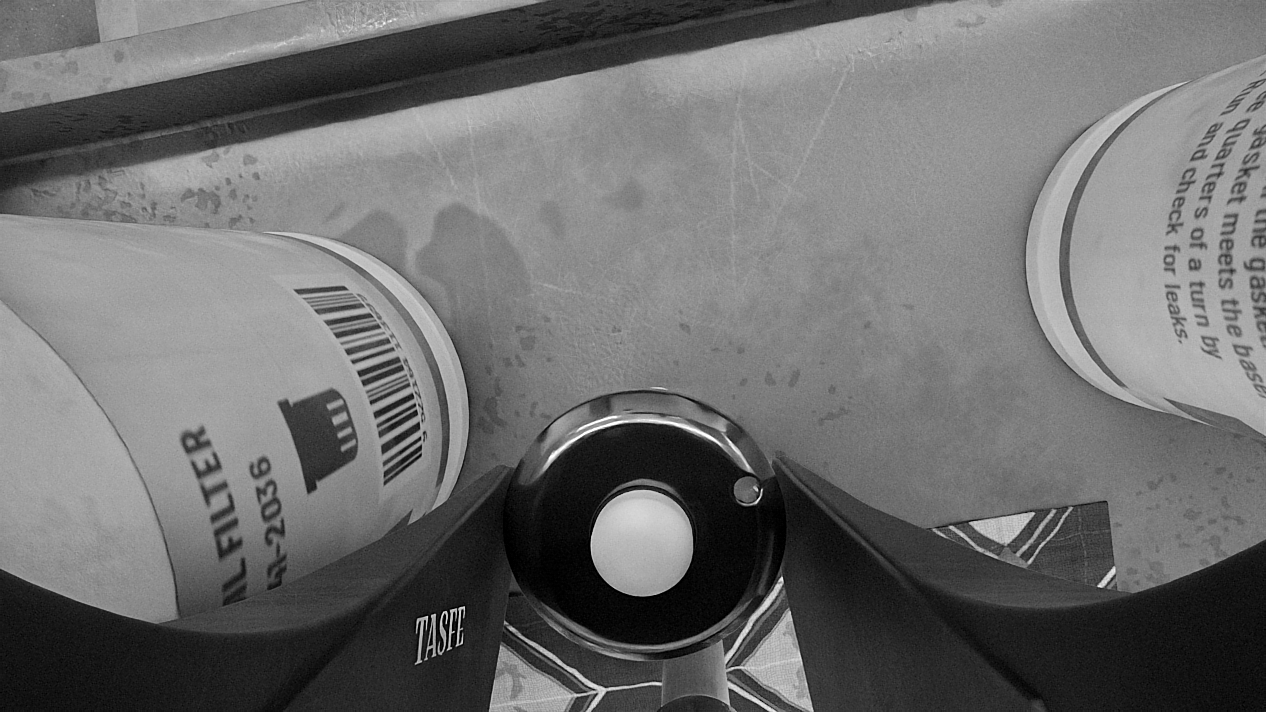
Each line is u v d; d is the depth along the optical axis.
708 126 0.223
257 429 0.122
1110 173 0.185
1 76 0.191
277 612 0.070
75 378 0.094
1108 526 0.230
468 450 0.238
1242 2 0.213
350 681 0.068
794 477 0.126
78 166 0.232
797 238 0.226
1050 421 0.229
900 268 0.225
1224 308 0.143
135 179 0.232
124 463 0.094
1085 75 0.217
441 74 0.224
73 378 0.094
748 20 0.219
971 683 0.064
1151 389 0.187
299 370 0.141
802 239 0.226
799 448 0.233
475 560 0.112
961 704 0.066
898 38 0.218
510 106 0.225
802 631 0.125
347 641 0.068
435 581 0.093
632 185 0.226
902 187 0.223
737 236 0.226
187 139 0.230
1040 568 0.233
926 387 0.229
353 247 0.227
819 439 0.233
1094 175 0.192
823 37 0.219
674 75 0.222
